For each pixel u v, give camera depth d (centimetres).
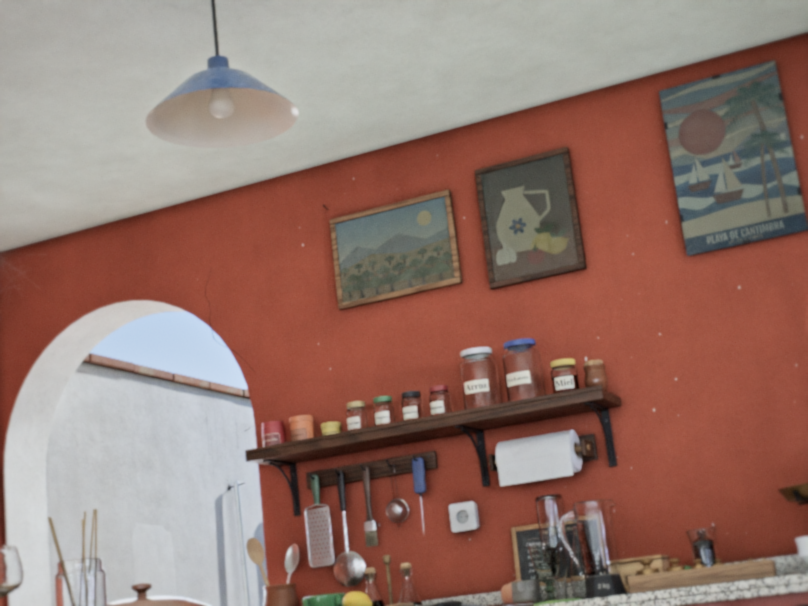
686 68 376.8
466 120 400.0
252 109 298.4
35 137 376.2
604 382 359.2
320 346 410.6
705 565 304.6
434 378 392.2
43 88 345.3
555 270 380.3
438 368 392.2
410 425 371.7
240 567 586.4
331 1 316.0
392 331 401.0
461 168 401.3
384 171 412.5
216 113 287.2
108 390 522.5
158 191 430.7
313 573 397.2
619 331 370.8
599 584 305.7
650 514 357.6
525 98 388.3
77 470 494.2
